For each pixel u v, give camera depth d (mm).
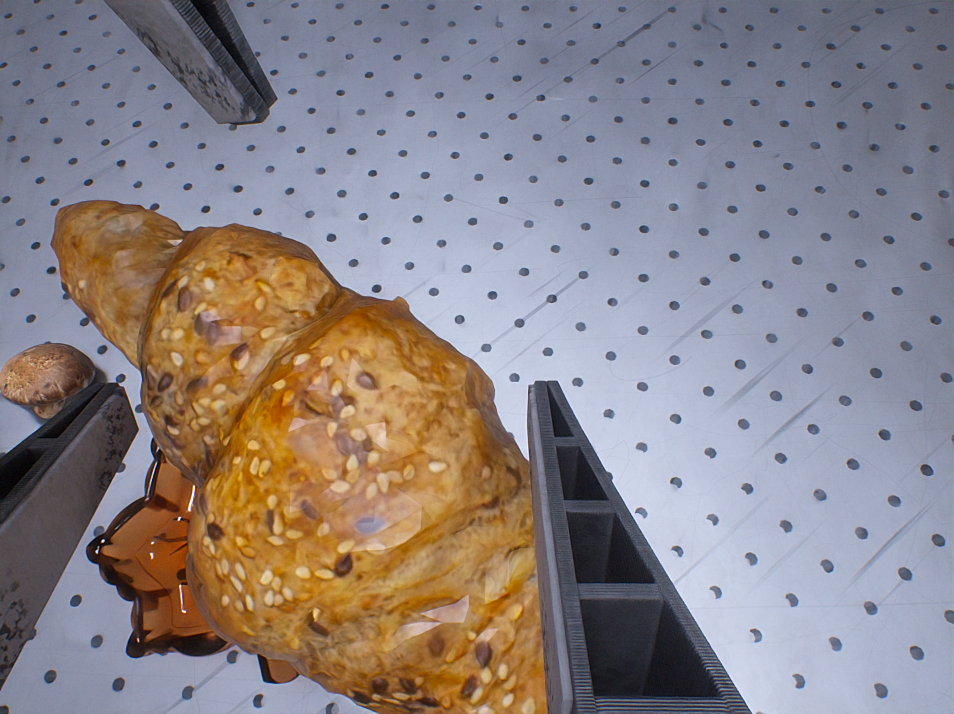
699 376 406
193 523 118
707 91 497
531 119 498
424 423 114
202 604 120
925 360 401
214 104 101
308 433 111
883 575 354
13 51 566
